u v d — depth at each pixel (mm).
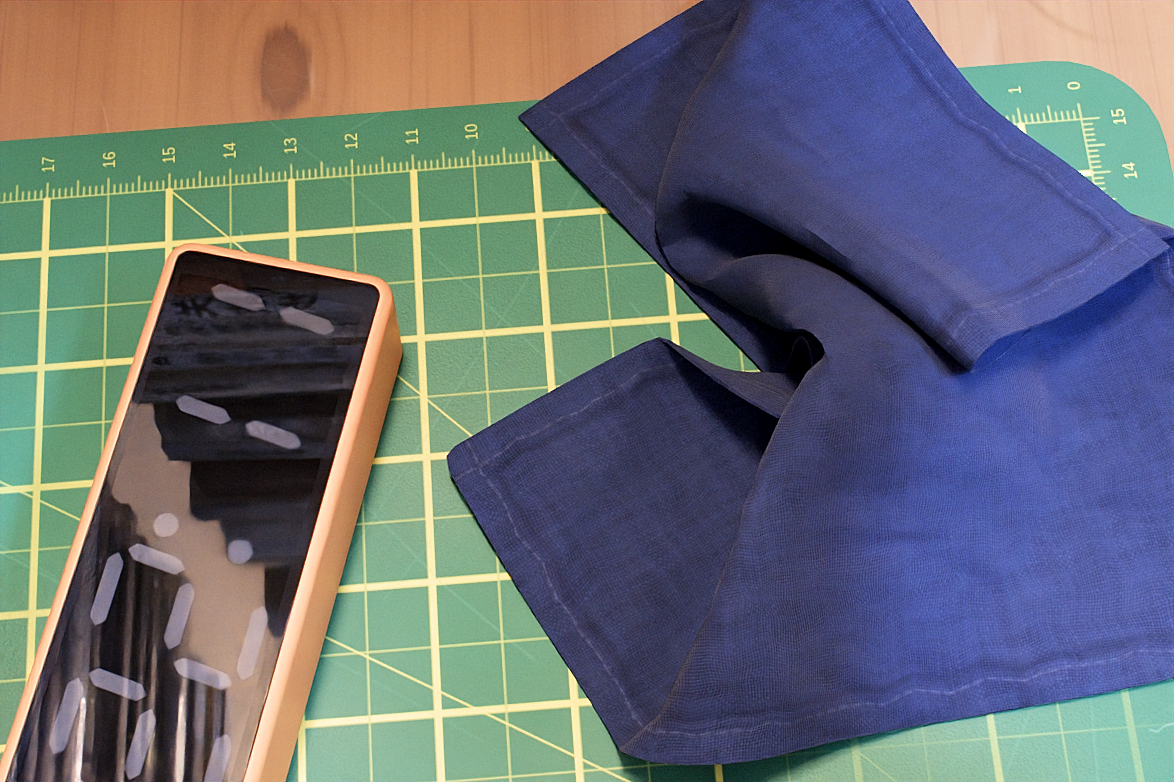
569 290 403
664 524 381
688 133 393
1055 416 385
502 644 375
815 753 365
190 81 427
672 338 398
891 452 357
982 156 397
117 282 406
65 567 354
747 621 344
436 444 390
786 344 396
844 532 357
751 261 382
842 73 403
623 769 365
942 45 427
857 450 352
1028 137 402
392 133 418
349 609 378
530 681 372
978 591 372
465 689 371
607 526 381
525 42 429
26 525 386
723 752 345
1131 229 388
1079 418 387
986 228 383
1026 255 379
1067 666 369
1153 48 426
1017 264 377
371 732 369
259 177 415
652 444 387
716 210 397
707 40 425
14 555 383
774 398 370
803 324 353
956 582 370
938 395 361
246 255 377
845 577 357
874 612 362
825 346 347
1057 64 421
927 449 361
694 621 374
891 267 363
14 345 401
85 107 426
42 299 405
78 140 419
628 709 367
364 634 376
